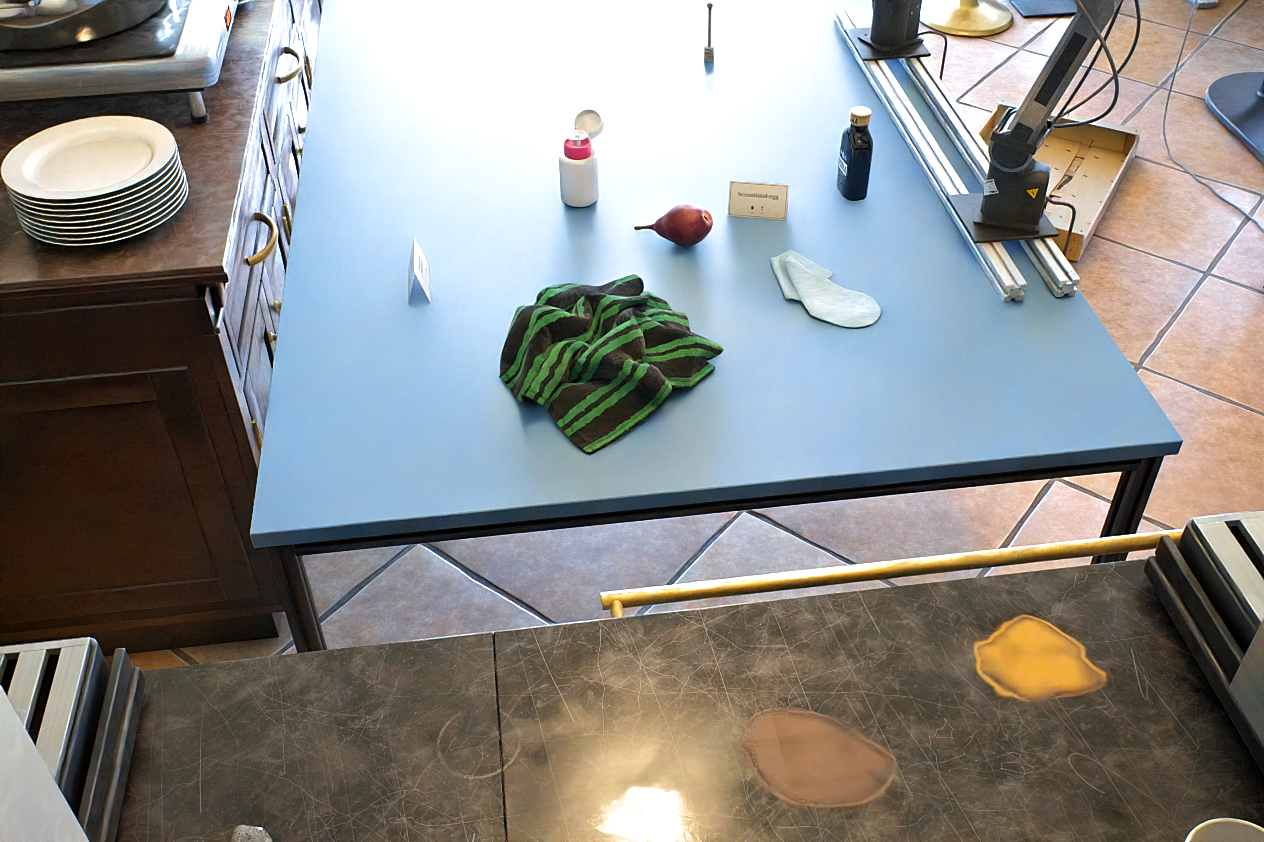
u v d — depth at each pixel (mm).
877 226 1893
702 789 904
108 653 2184
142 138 1777
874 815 886
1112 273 3041
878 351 1663
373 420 1567
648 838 875
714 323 1713
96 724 902
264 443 1537
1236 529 1020
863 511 2439
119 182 1675
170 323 1736
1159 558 1023
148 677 984
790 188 1979
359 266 1826
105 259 1698
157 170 1691
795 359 1652
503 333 1701
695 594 1097
